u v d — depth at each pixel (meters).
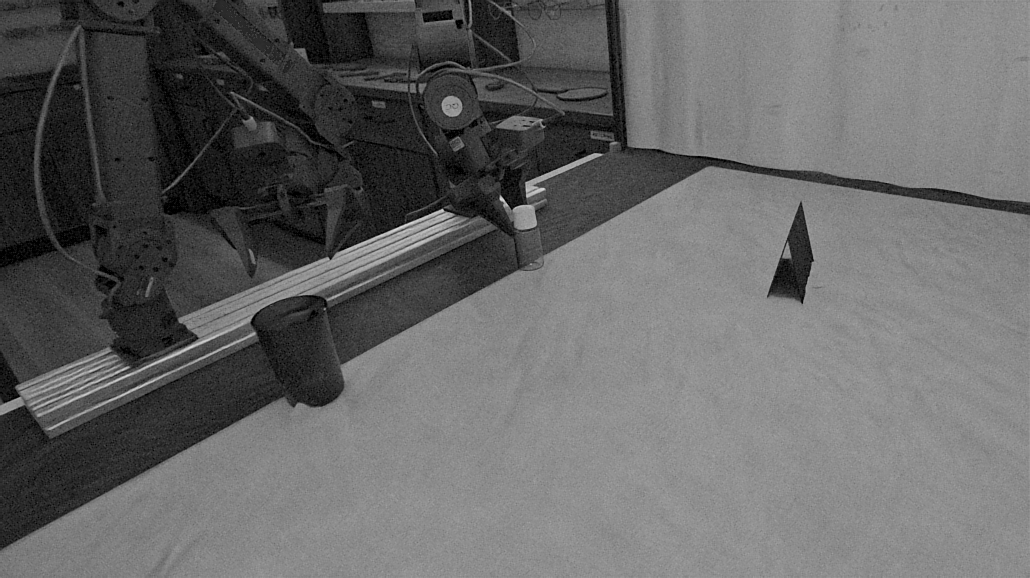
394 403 0.669
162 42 3.346
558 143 1.697
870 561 0.460
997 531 0.473
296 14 2.852
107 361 0.733
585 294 0.843
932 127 1.029
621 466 0.562
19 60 3.312
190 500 0.569
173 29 3.368
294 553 0.508
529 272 0.913
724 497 0.522
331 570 0.491
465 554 0.494
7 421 0.699
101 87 0.647
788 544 0.478
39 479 0.611
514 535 0.506
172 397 0.714
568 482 0.551
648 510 0.517
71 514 0.566
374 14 2.696
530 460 0.578
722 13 1.176
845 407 0.606
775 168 1.219
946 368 0.646
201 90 3.115
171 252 0.725
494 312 0.821
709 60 1.229
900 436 0.567
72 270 3.078
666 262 0.906
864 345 0.692
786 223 0.990
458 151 0.852
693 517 0.507
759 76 1.169
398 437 0.621
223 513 0.552
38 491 0.597
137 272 0.694
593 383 0.672
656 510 0.516
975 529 0.476
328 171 0.853
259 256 3.041
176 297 2.722
